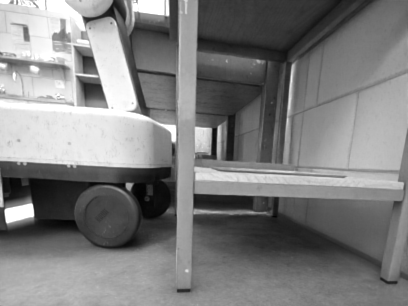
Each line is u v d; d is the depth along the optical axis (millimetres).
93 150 719
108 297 524
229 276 653
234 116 2407
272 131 1475
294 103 1341
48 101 3348
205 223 1203
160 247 839
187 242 537
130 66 883
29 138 710
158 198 1213
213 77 1377
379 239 782
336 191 579
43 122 703
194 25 455
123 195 760
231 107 2057
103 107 3994
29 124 703
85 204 764
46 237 874
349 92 924
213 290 577
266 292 582
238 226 1182
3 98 3268
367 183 592
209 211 1503
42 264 661
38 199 878
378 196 602
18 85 3751
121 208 772
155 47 1297
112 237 786
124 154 745
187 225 529
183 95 476
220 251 834
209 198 2045
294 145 1338
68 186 870
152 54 1301
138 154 772
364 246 843
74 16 3701
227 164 980
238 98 1762
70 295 523
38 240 840
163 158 966
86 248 792
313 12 929
